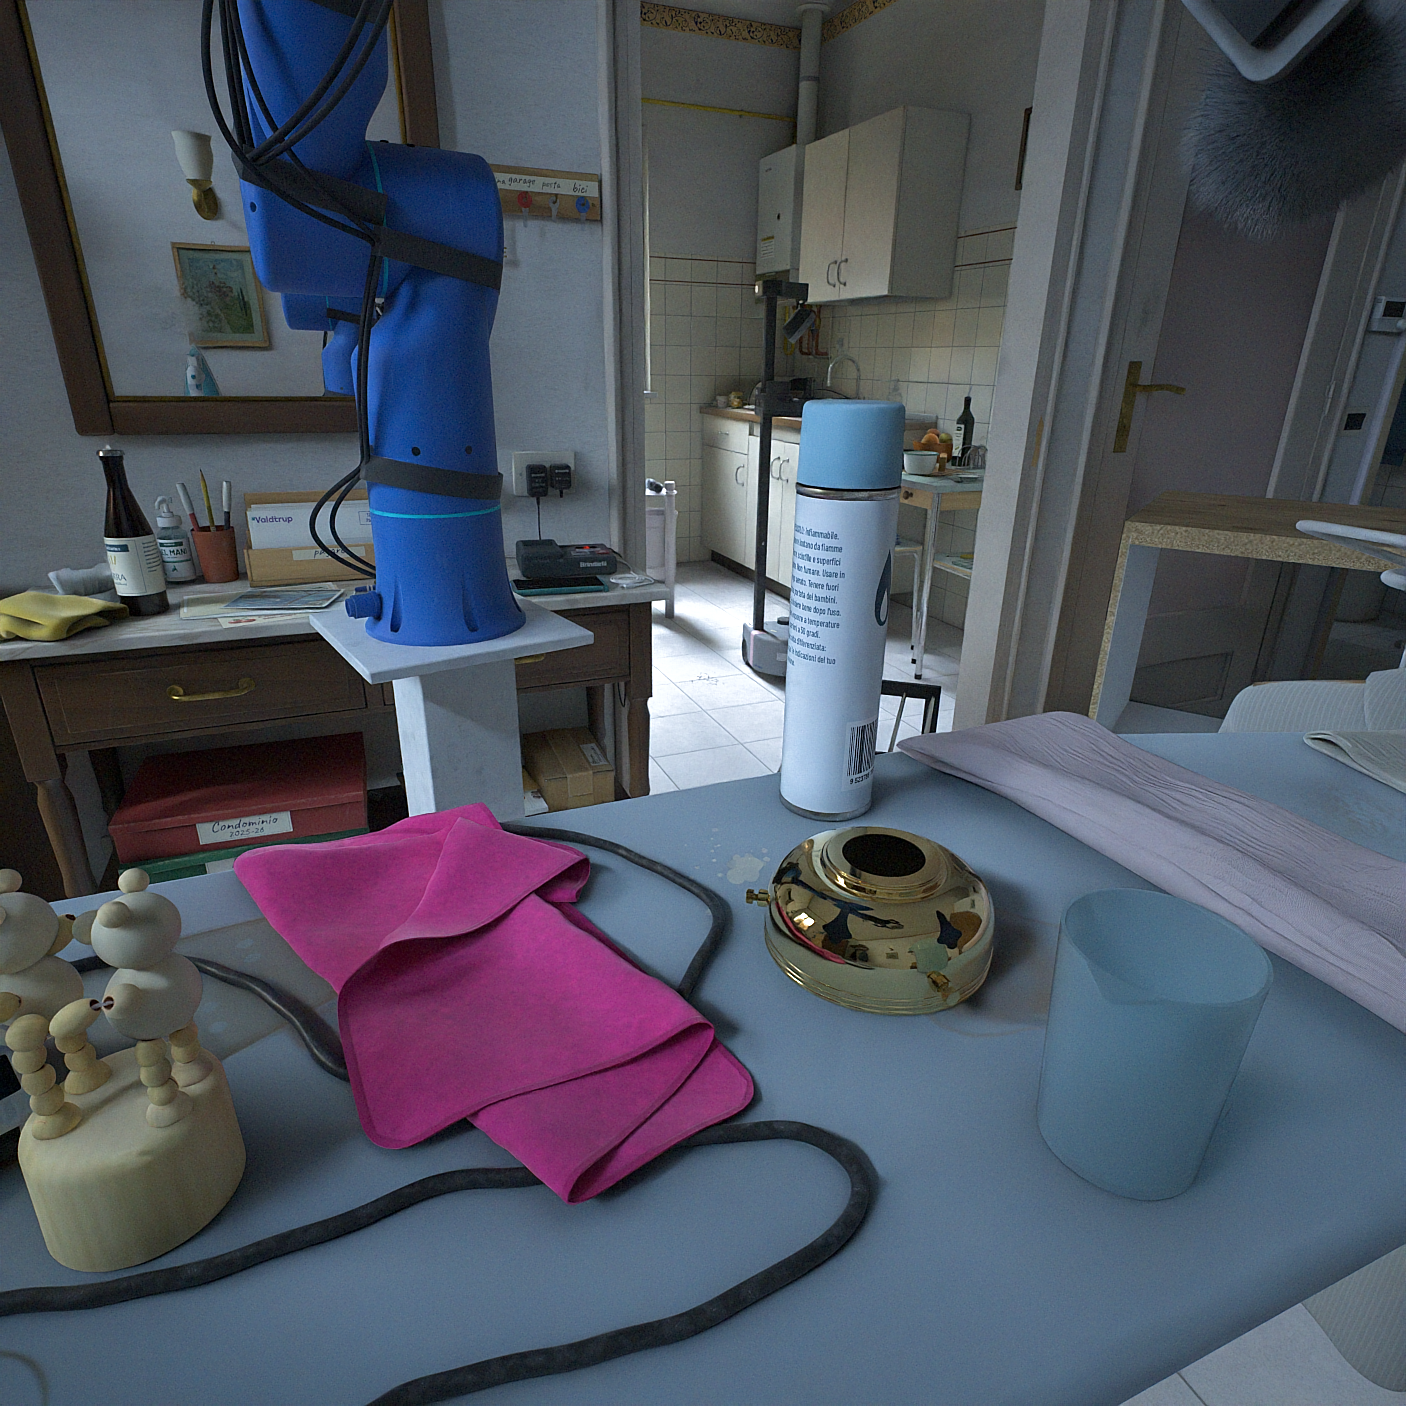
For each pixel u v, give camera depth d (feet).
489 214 2.460
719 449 16.095
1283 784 1.926
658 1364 0.796
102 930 0.795
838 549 1.539
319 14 2.016
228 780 4.731
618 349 5.320
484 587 2.808
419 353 2.492
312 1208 0.935
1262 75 0.577
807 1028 1.197
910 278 12.291
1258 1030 1.210
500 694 3.002
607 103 4.845
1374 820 1.780
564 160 4.922
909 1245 0.907
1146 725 7.630
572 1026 1.157
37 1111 0.847
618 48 4.805
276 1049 1.146
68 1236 0.849
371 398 2.555
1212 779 1.902
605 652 4.833
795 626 1.645
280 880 1.414
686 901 1.472
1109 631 6.323
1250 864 1.388
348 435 4.969
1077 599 7.597
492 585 2.836
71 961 1.276
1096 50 5.907
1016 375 6.786
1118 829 1.533
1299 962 1.275
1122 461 7.257
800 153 14.180
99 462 4.561
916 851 1.487
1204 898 1.393
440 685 2.865
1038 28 10.661
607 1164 0.960
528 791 5.282
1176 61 6.183
